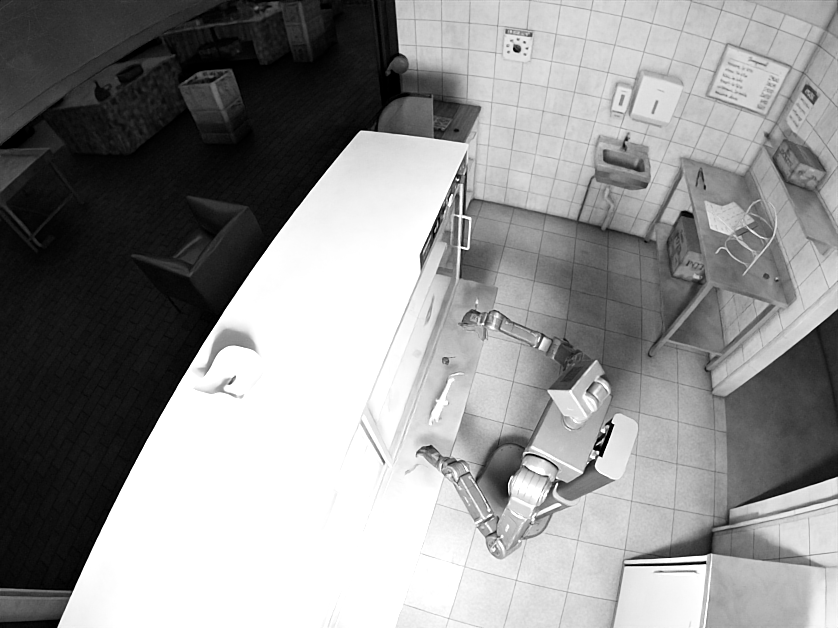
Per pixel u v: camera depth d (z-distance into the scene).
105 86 4.063
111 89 4.129
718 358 2.357
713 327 2.437
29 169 3.154
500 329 1.510
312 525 0.778
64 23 0.632
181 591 0.630
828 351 2.457
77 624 0.560
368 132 1.521
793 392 2.350
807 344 2.573
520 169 3.171
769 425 2.231
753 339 2.051
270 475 0.779
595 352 2.647
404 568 1.333
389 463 1.475
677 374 2.513
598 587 1.806
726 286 1.835
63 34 0.642
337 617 1.222
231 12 5.721
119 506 0.722
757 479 2.035
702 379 2.477
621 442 1.023
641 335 2.708
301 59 6.052
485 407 2.460
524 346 2.698
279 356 0.945
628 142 2.615
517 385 2.536
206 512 0.728
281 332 0.984
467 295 2.044
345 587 1.287
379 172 1.352
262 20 5.385
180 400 0.878
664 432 2.287
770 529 1.429
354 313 1.010
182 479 0.767
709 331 2.420
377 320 0.996
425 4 2.256
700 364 2.545
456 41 2.428
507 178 3.291
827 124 1.487
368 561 1.350
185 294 2.476
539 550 1.953
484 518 1.202
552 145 2.883
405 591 1.284
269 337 0.977
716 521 1.928
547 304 2.892
